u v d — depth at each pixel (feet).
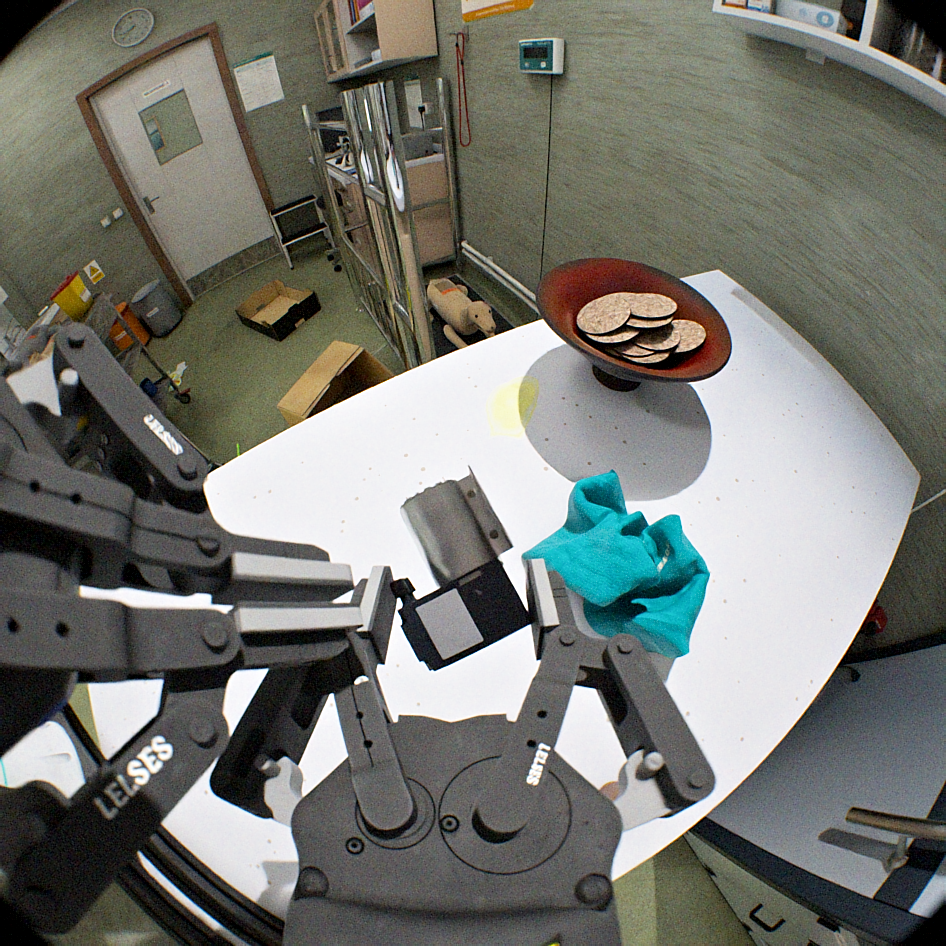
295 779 0.241
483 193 4.777
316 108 5.400
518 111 3.037
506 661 1.062
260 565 0.245
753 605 1.065
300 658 0.241
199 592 0.232
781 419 1.471
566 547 1.101
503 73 2.714
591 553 1.034
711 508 1.269
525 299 5.265
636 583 0.903
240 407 5.434
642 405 1.530
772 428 1.445
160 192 5.010
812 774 1.293
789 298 1.907
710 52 1.048
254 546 0.261
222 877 0.596
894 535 1.090
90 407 0.174
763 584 1.098
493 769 0.217
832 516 1.193
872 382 1.530
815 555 1.120
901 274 0.982
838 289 1.487
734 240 2.068
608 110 2.172
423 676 1.048
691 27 0.964
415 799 0.212
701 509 1.271
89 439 0.190
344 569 0.314
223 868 0.621
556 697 0.277
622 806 0.206
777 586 1.085
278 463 1.473
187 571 0.200
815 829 0.845
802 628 0.987
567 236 3.842
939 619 1.194
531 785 0.203
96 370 0.174
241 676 1.034
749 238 1.937
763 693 0.900
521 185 3.944
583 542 1.078
